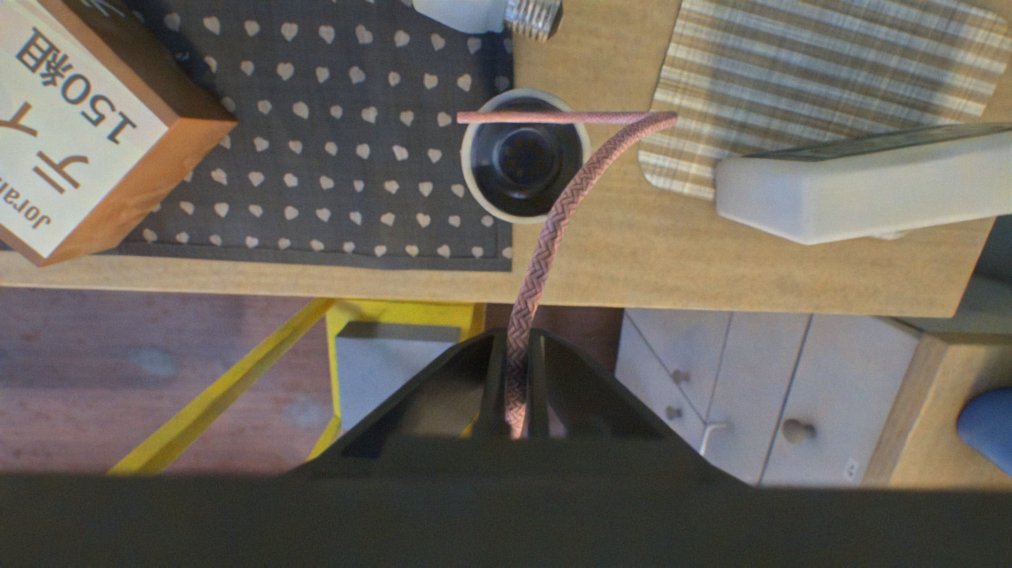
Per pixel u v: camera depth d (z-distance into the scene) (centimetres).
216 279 28.2
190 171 25.5
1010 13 24.9
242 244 27.3
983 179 18.7
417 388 7.2
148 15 22.9
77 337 126.5
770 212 21.5
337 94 24.5
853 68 25.4
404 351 105.1
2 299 121.6
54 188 21.1
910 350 38.1
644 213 27.9
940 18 24.7
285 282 28.4
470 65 24.4
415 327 111.4
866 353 42.6
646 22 24.2
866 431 42.2
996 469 38.4
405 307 112.0
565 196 8.6
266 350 79.8
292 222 27.0
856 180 18.4
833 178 18.4
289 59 23.9
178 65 23.2
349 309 111.5
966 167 18.5
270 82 24.2
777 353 56.0
